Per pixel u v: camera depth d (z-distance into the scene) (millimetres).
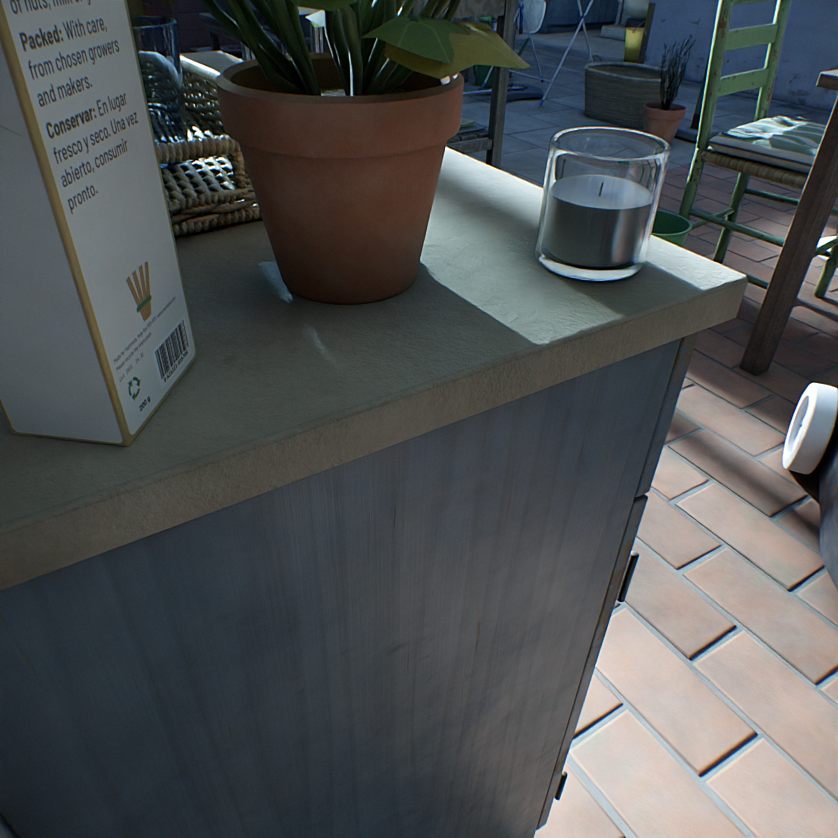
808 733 1035
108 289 241
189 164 538
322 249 340
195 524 288
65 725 310
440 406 316
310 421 282
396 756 514
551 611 524
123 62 236
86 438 266
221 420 281
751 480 1499
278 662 371
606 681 1104
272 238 358
